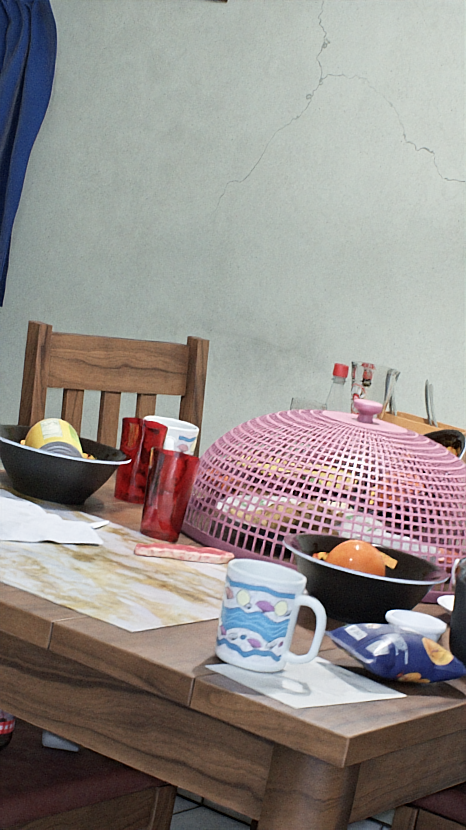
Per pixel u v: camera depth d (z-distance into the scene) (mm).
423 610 2475
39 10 4109
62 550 2374
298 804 1922
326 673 2070
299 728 1889
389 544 2642
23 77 4169
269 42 3888
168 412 4023
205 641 2099
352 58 3788
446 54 3680
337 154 3807
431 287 3701
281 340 3878
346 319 3799
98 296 4115
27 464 2614
